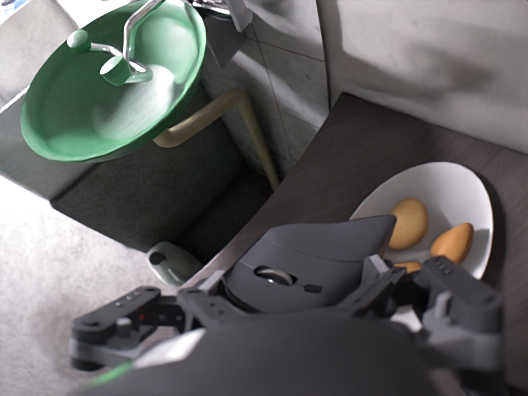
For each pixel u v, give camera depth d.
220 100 0.509
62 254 0.982
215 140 0.840
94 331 0.054
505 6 0.100
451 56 0.174
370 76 0.289
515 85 0.093
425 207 0.142
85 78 0.467
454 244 0.071
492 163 0.106
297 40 0.358
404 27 0.216
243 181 0.947
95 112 0.424
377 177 0.227
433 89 0.208
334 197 0.243
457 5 0.152
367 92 0.306
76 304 0.747
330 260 0.094
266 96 0.525
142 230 0.757
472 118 0.159
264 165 0.669
